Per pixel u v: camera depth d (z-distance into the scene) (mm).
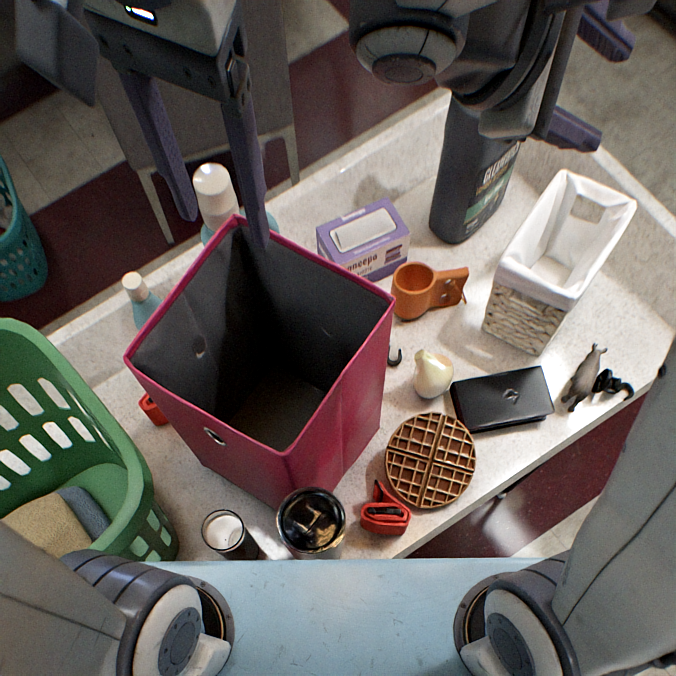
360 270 798
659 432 151
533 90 265
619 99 1886
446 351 809
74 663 225
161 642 288
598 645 227
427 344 813
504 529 1590
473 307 822
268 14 1286
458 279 766
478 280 831
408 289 811
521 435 775
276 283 605
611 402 779
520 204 855
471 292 827
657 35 1935
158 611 282
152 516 774
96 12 212
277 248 552
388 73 226
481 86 251
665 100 1875
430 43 206
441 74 246
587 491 1600
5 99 2030
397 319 824
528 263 759
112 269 1848
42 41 173
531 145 832
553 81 271
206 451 665
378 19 200
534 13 226
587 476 1610
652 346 793
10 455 811
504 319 767
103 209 1902
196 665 360
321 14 2036
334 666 410
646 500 167
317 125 1930
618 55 309
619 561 189
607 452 1622
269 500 708
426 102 1926
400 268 766
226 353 672
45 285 1848
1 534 170
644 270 788
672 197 1793
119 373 829
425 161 848
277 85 1444
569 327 807
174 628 296
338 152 1901
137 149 1499
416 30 201
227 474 721
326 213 823
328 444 597
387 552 750
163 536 767
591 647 235
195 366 627
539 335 757
